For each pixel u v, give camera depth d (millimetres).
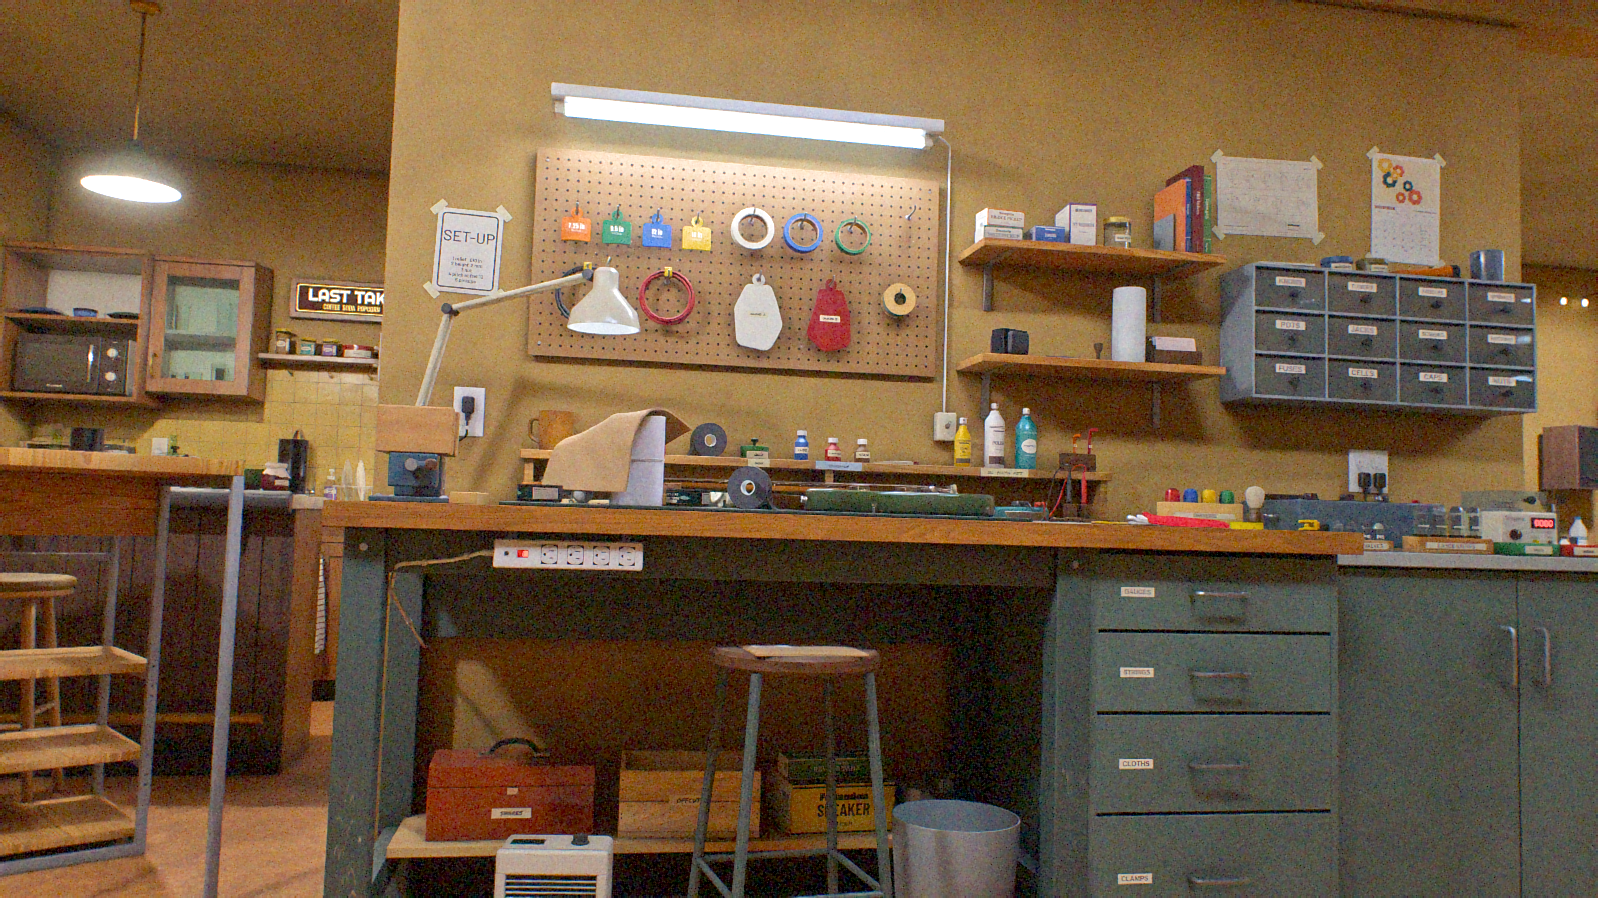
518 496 2176
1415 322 3062
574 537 2128
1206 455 3068
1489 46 3308
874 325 2904
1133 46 3106
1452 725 2545
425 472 2215
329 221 5971
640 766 2674
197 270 5531
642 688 2766
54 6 4117
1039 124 3043
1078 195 3050
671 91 2871
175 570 3832
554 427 2655
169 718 3680
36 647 3743
